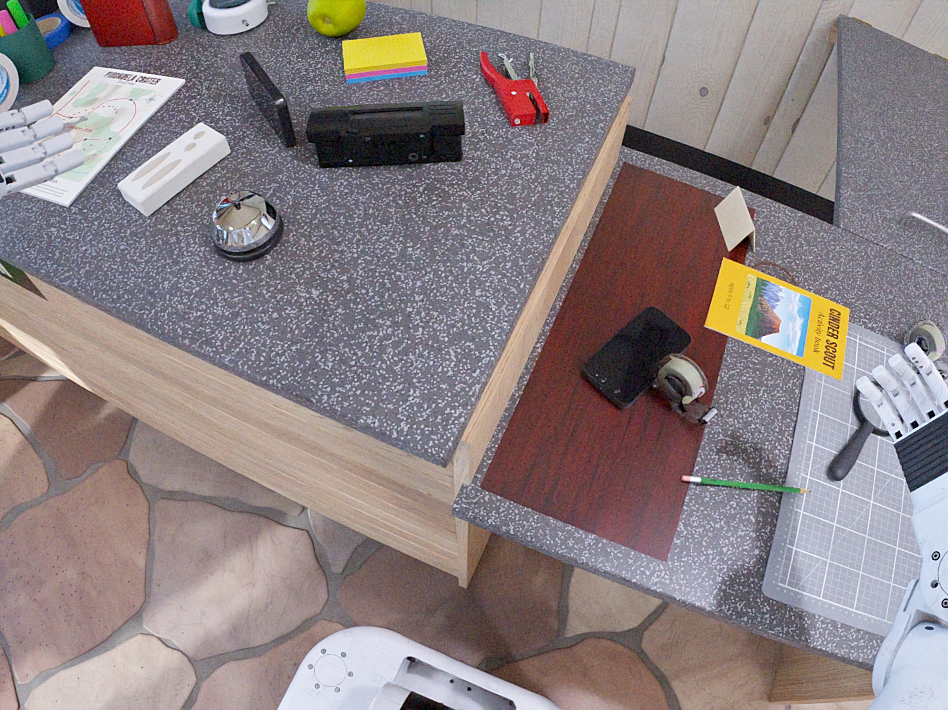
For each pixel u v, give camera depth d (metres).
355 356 0.626
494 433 0.763
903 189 1.037
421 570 1.405
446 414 0.598
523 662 1.308
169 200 0.730
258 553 1.405
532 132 0.807
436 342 0.638
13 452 1.487
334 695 0.929
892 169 1.064
